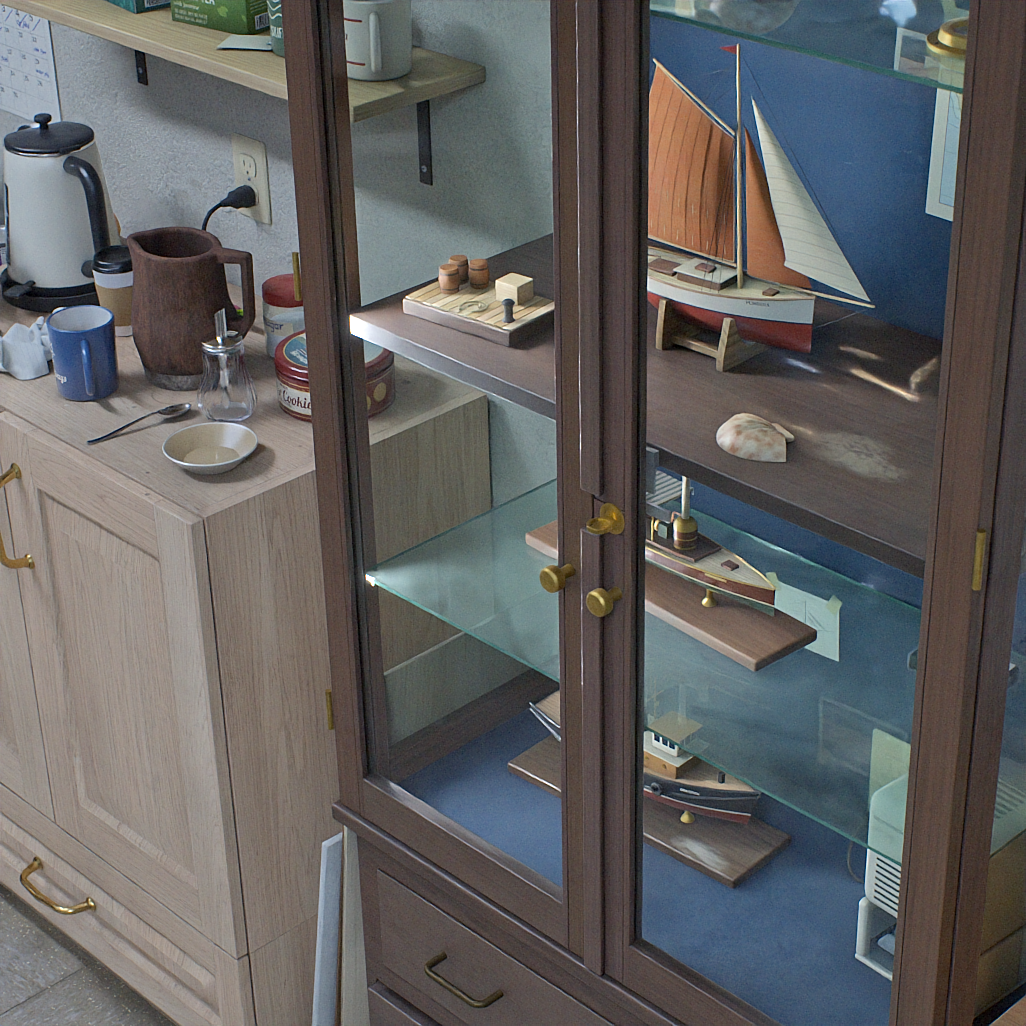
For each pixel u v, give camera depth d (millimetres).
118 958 2963
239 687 2543
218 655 2506
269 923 2720
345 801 2468
